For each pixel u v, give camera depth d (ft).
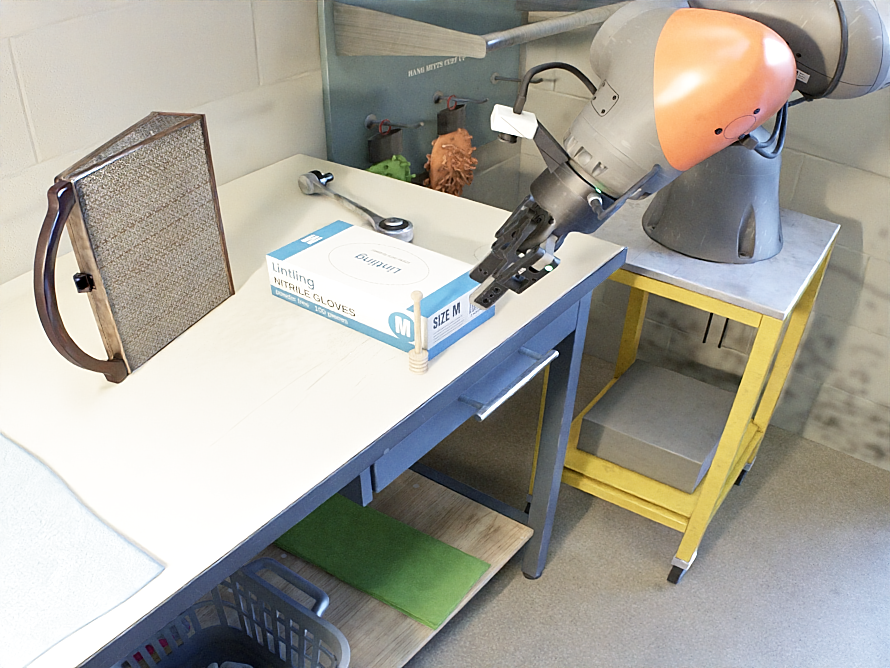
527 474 6.148
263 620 3.866
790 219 4.508
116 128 3.473
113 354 2.706
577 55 5.728
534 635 4.925
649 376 5.542
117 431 2.519
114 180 2.391
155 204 2.609
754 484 6.034
